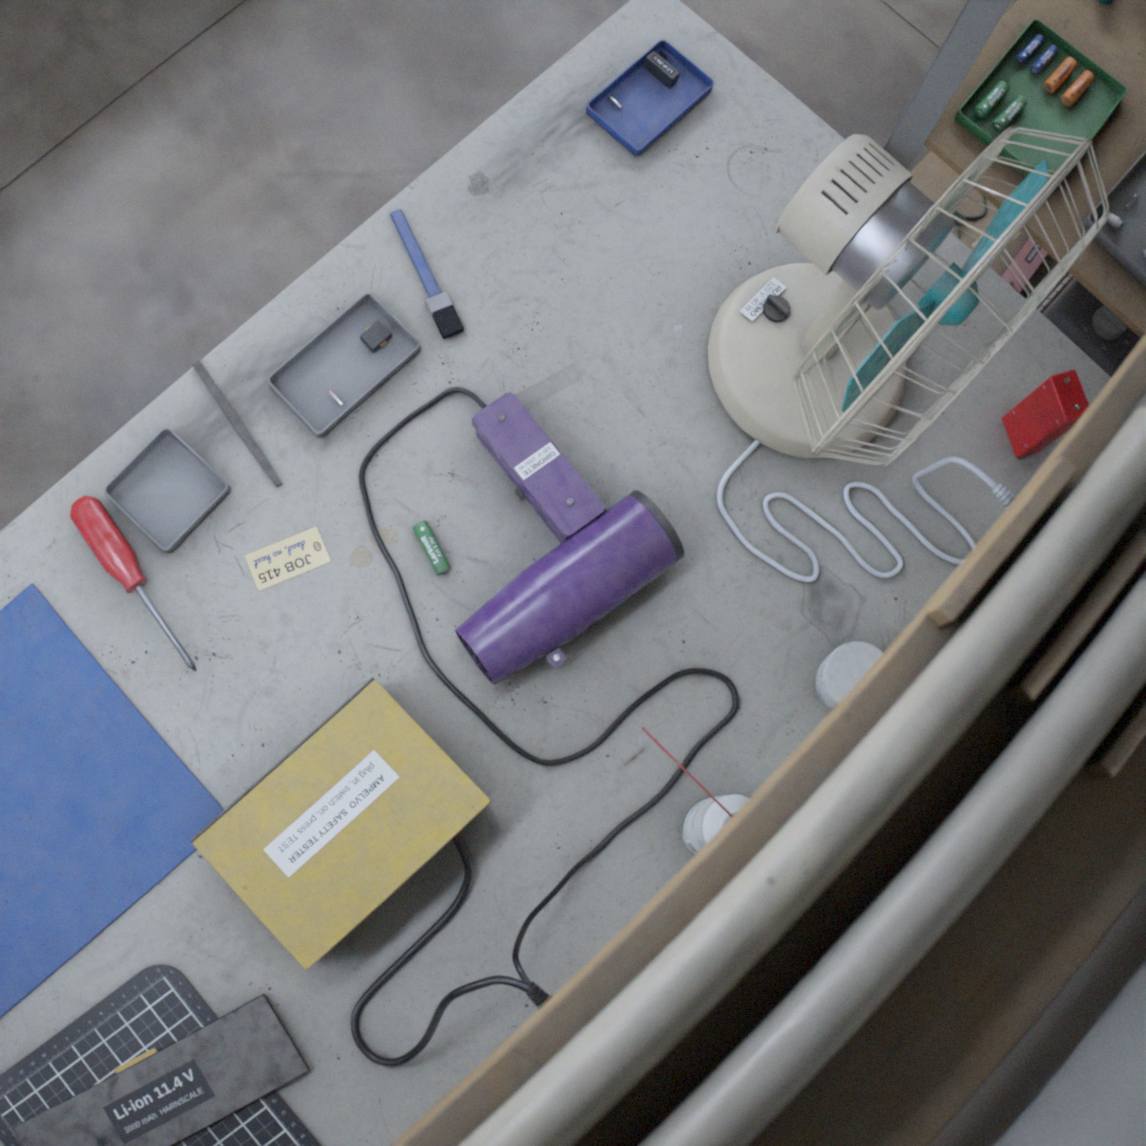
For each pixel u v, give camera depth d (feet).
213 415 4.148
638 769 3.698
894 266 3.223
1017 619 1.473
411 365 4.205
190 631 3.879
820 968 1.349
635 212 4.405
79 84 8.090
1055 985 1.371
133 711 3.775
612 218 4.397
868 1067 1.346
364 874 3.339
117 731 3.751
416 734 3.488
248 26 8.233
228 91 8.047
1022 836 1.388
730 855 1.452
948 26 8.183
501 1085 1.353
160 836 3.628
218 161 7.857
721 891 1.436
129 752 3.726
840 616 3.860
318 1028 3.416
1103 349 4.549
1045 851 1.436
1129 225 4.281
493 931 3.521
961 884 1.355
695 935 1.359
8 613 3.892
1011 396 4.123
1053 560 1.501
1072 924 1.399
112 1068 3.359
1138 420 1.584
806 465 4.051
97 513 3.930
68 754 3.723
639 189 4.438
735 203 4.413
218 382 4.191
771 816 1.469
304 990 3.460
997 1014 1.362
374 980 3.470
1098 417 1.653
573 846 3.614
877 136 7.865
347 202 7.735
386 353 4.215
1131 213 4.299
